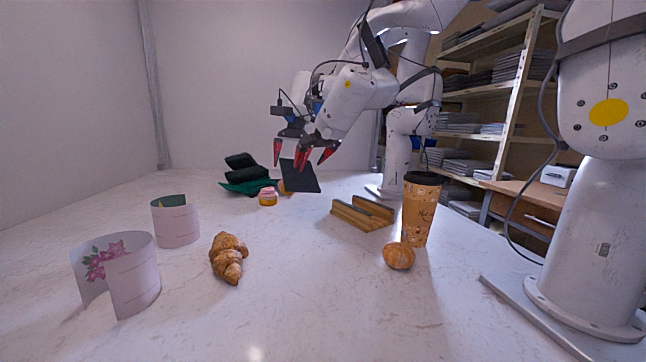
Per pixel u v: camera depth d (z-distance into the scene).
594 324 0.289
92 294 0.315
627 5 0.204
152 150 1.060
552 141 1.377
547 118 1.484
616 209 0.264
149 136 1.036
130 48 0.901
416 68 0.749
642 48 0.199
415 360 0.258
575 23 0.240
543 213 0.944
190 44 1.036
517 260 0.472
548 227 0.925
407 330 0.296
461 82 1.725
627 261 0.265
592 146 0.234
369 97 0.403
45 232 0.487
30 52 0.537
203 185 0.891
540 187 1.148
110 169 0.799
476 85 1.581
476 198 2.060
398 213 0.701
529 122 1.599
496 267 0.444
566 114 0.253
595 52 0.225
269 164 1.244
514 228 1.602
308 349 0.265
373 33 0.441
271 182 0.878
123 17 0.858
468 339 0.287
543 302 0.324
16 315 0.286
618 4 0.209
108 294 0.329
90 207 0.630
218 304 0.323
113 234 0.330
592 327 0.284
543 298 0.334
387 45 0.797
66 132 0.633
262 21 1.060
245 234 0.526
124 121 0.870
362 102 0.406
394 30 0.723
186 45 1.035
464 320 0.316
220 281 0.369
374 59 0.429
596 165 0.294
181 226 0.453
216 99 1.115
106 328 0.276
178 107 1.096
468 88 1.653
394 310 0.328
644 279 0.268
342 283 0.379
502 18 1.380
